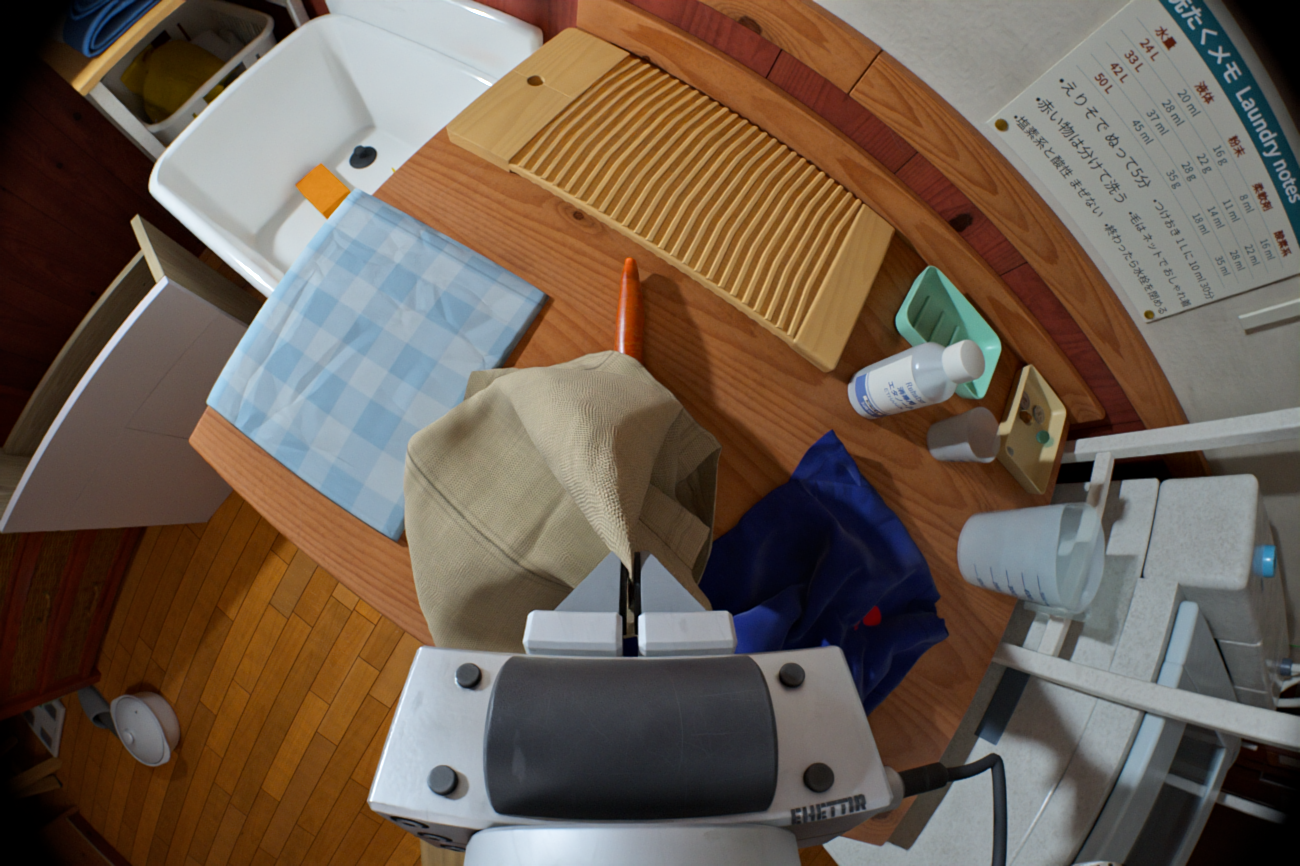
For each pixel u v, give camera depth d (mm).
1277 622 244
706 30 323
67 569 588
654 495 277
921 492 376
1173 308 253
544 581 278
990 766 82
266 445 269
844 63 281
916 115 285
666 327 344
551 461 206
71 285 594
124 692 769
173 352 529
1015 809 291
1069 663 301
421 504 274
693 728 69
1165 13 104
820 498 348
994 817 74
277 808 850
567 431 201
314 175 617
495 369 302
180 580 881
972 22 202
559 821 64
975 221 343
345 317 291
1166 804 317
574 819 65
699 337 348
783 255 356
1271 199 125
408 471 277
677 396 339
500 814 64
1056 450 400
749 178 363
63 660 600
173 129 430
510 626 288
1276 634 243
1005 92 231
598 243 341
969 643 373
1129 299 287
